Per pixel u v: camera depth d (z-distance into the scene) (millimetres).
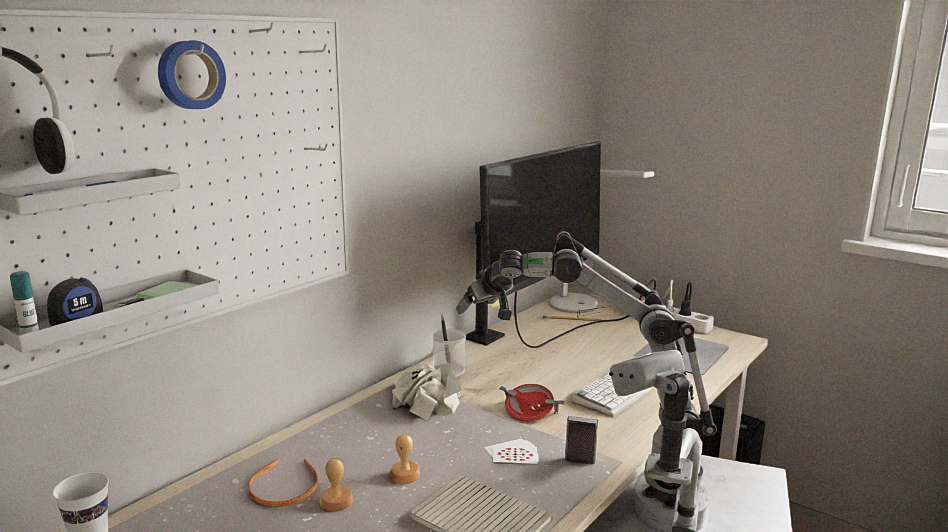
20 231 1127
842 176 2144
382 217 1788
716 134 2337
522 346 2063
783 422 2419
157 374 1387
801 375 2348
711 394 1800
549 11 2187
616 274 1384
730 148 2321
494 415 1682
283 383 1638
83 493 1241
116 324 1277
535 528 1275
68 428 1271
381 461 1497
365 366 1841
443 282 2028
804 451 2398
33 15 1083
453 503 1341
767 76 2206
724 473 1611
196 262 1378
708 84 2317
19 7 1092
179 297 1250
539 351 2032
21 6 1094
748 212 2332
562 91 2327
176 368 1417
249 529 1289
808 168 2195
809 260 2253
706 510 1424
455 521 1291
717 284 2448
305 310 1649
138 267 1289
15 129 1095
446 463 1493
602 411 1699
